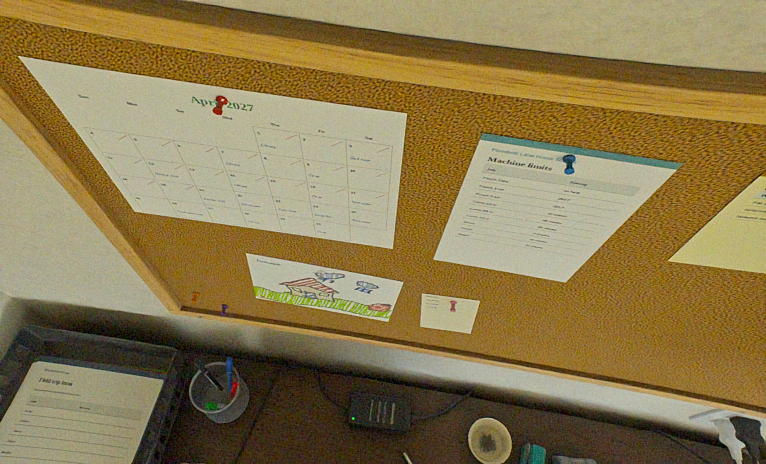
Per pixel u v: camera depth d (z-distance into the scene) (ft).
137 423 3.021
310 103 1.309
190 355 3.444
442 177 1.491
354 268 2.099
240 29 1.123
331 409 3.312
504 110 1.234
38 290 3.034
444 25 1.106
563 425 3.323
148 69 1.305
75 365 3.163
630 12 1.027
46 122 1.565
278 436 3.230
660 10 1.017
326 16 1.132
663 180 1.361
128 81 1.350
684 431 3.451
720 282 1.754
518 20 1.072
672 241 1.594
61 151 1.675
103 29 1.178
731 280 1.733
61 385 3.110
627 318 2.097
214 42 1.154
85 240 2.348
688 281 1.780
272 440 3.219
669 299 1.908
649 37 1.067
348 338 2.775
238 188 1.707
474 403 3.361
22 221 2.269
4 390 3.047
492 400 3.639
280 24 1.135
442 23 1.103
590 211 1.522
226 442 3.207
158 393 3.099
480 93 1.200
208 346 3.573
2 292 3.124
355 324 2.664
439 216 1.670
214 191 1.746
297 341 3.188
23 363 3.136
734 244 1.556
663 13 1.022
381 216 1.719
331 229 1.847
